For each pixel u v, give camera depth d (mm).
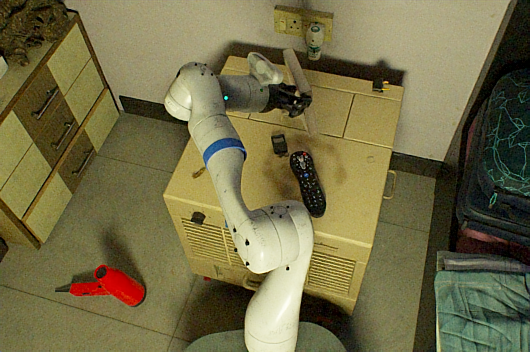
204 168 1370
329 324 1689
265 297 841
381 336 1660
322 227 1258
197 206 1324
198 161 1384
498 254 1265
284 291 821
